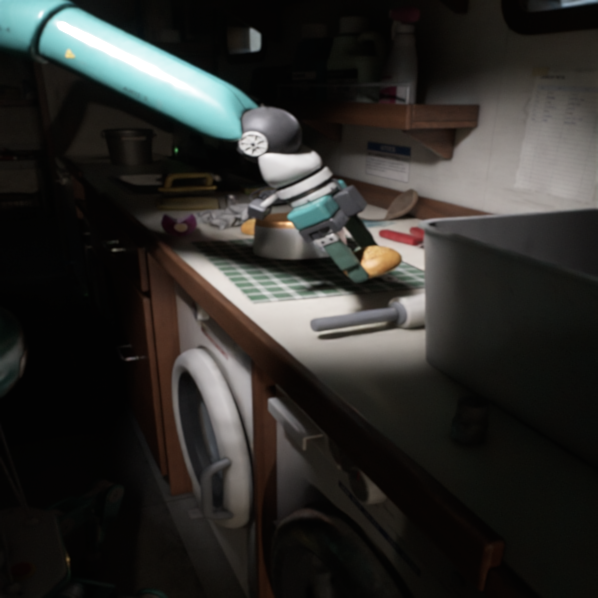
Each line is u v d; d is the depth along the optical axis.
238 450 1.156
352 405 0.660
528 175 1.265
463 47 1.372
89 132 3.594
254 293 1.011
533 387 0.593
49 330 3.014
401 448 0.581
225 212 1.561
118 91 0.761
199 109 0.739
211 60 2.839
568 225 0.780
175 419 1.533
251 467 1.225
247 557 1.336
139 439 2.080
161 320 1.552
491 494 0.515
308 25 1.753
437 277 0.691
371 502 0.693
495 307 0.615
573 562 0.441
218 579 1.487
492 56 1.298
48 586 1.136
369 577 0.714
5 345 0.986
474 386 0.679
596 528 0.476
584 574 0.431
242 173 2.491
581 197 1.157
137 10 2.889
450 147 1.452
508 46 1.254
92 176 2.382
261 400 0.982
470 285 0.642
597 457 0.541
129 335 1.857
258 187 1.974
